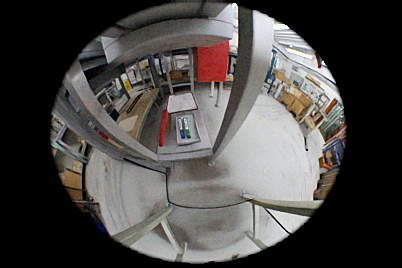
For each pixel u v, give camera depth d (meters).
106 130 0.097
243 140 0.640
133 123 0.511
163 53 0.442
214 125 0.750
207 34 0.075
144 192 0.371
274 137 0.635
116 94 1.358
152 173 0.482
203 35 0.082
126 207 0.205
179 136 0.403
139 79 1.893
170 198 0.370
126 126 0.496
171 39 0.094
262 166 0.476
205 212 0.299
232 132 0.187
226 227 0.166
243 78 0.076
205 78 0.582
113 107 1.303
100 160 0.450
